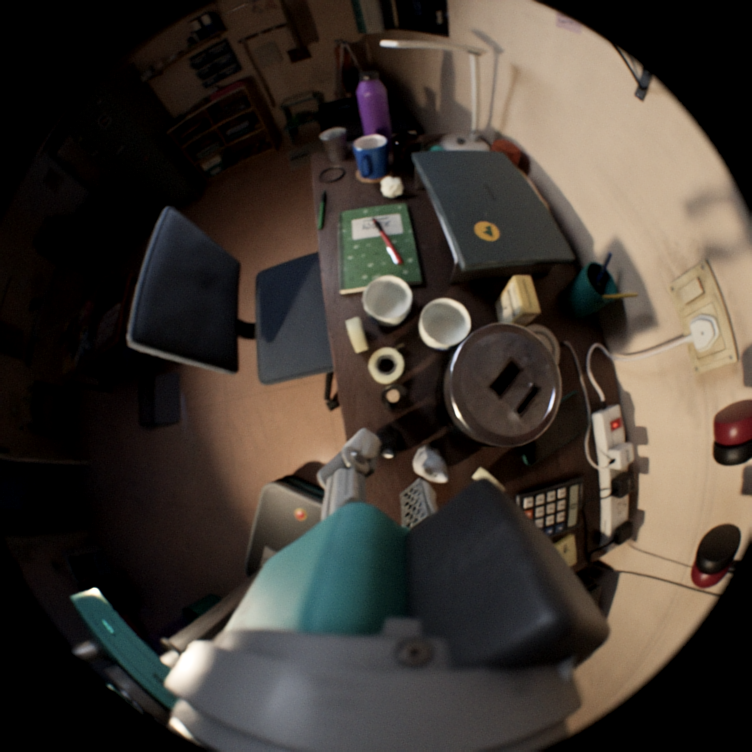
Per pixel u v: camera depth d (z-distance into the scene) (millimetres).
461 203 365
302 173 1564
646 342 273
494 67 256
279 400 1243
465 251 347
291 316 803
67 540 846
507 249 340
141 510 1241
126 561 1177
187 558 1138
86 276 1867
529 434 222
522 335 240
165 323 425
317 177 543
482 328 246
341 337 448
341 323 452
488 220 353
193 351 510
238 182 1678
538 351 234
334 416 1195
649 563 191
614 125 122
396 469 397
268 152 1682
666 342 222
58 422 1235
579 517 320
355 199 508
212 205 1663
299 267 830
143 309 366
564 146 275
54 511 1117
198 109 916
